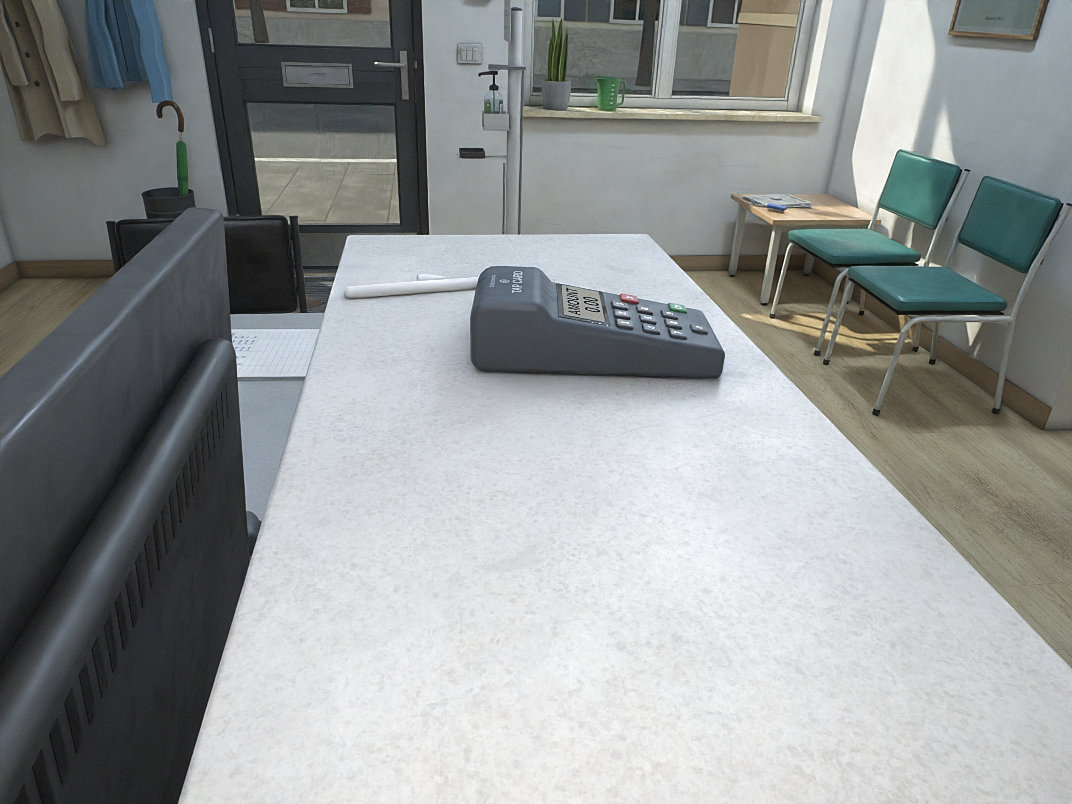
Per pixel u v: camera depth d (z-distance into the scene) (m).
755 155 4.072
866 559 0.350
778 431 0.454
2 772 0.217
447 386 0.492
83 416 0.310
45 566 0.282
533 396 0.483
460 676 0.281
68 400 0.296
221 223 0.525
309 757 0.249
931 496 2.363
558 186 3.999
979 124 3.046
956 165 3.047
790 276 4.295
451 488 0.389
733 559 0.347
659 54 3.927
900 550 0.357
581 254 0.763
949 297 2.691
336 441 0.426
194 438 0.397
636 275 0.709
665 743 0.258
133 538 0.315
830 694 0.280
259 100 3.657
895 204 3.372
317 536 0.351
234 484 0.500
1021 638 0.308
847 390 3.012
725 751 0.256
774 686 0.282
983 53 3.011
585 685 0.279
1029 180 2.805
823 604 0.322
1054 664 0.297
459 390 0.487
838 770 0.252
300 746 0.252
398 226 4.040
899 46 3.537
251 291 2.022
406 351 0.538
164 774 0.370
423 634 0.299
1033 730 0.269
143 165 3.668
